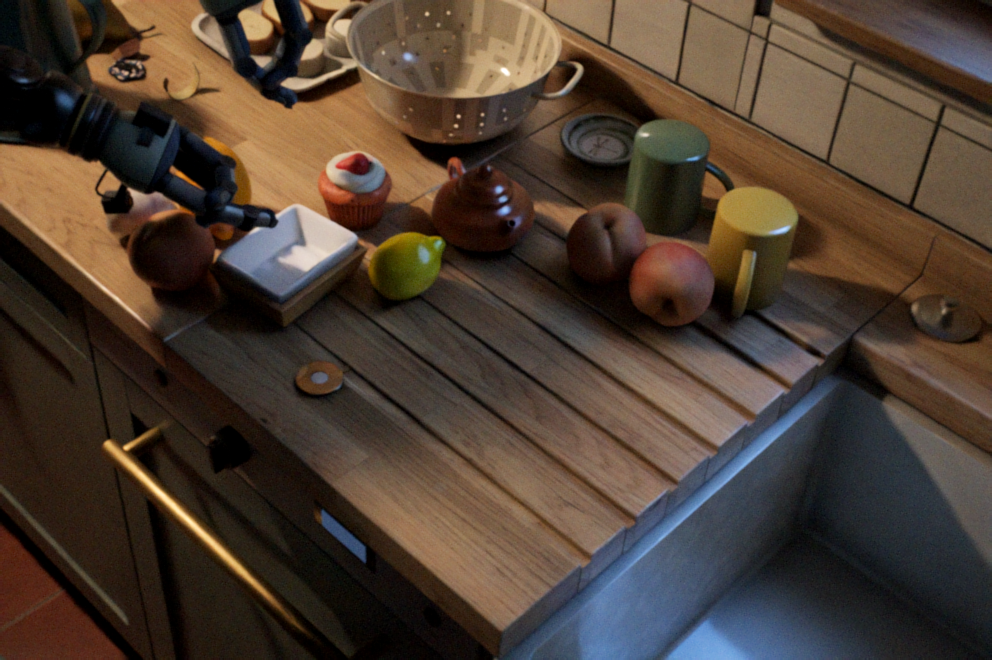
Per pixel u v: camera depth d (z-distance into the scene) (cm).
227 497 138.9
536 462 116.6
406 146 150.3
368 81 143.6
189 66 160.0
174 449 143.5
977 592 132.9
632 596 118.3
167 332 126.0
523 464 116.3
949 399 126.0
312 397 120.9
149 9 169.1
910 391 129.0
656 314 128.1
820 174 142.3
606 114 153.2
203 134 149.9
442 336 127.7
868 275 138.1
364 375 123.3
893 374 129.5
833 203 142.6
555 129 154.5
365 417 119.4
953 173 133.0
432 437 118.7
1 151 145.4
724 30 145.1
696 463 117.6
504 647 105.5
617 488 114.9
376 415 119.7
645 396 123.4
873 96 135.4
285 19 127.6
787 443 129.6
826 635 136.3
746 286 127.5
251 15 164.7
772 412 125.3
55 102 117.2
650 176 136.9
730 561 135.0
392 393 121.8
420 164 148.0
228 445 127.2
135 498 160.6
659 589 122.9
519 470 115.8
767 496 133.3
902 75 133.2
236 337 126.1
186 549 158.4
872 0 133.1
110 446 141.3
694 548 124.5
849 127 139.2
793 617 137.7
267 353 124.7
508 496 114.3
